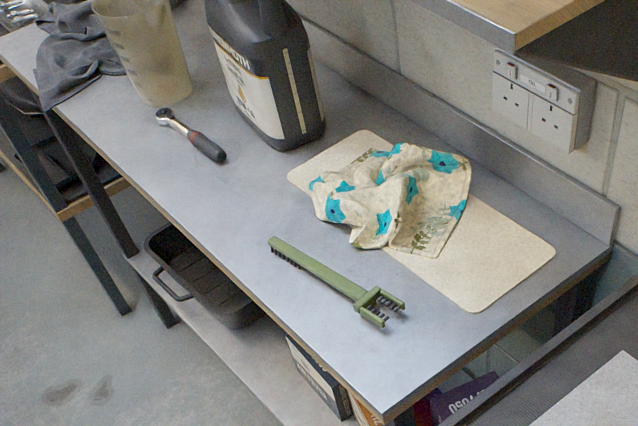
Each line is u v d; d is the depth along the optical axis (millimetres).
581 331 841
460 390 1504
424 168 1134
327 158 1194
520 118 983
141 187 1190
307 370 1617
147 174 1207
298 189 1160
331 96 1298
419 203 1110
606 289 1129
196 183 1185
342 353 966
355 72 1286
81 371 2151
